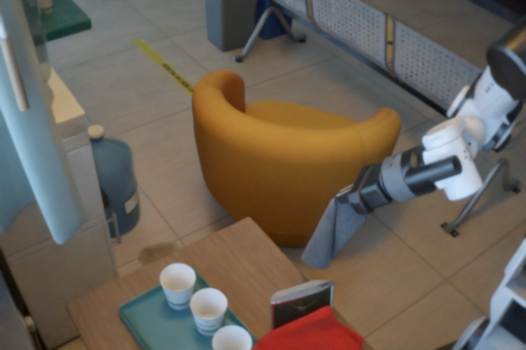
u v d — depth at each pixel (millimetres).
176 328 1130
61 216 978
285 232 2038
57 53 3446
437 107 2478
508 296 1071
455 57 2020
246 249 1304
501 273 2221
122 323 1136
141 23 3774
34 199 1086
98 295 1187
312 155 1745
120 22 3782
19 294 2061
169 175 2610
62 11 2010
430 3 4233
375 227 2403
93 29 3698
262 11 3503
